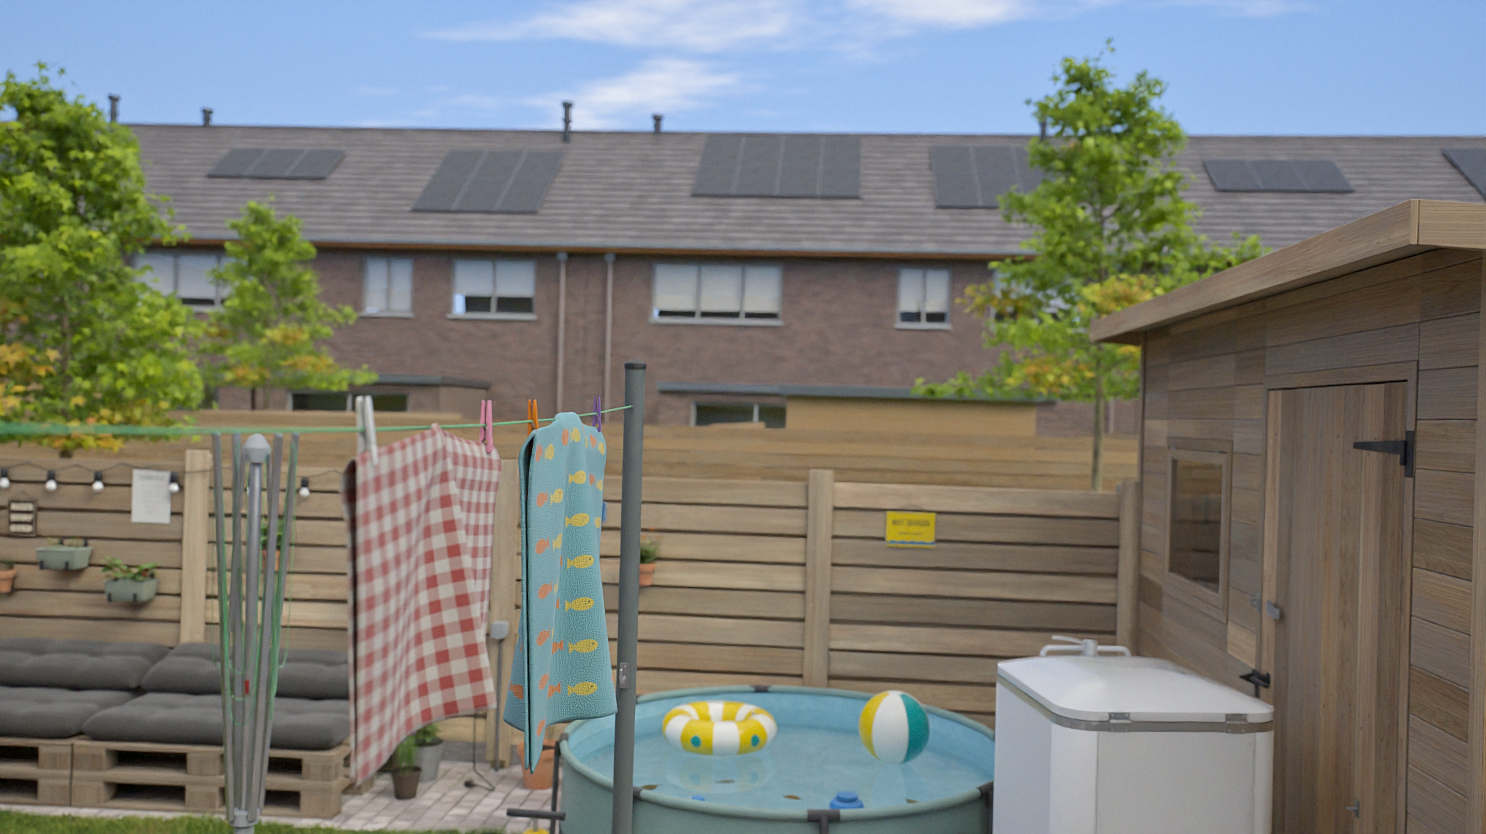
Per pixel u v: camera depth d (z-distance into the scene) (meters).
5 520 6.236
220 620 3.979
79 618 6.226
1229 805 3.366
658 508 5.968
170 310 8.816
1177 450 5.141
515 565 6.018
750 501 5.933
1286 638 3.856
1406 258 3.128
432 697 1.394
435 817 5.316
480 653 1.414
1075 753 3.340
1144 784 3.341
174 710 5.483
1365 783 3.272
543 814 3.987
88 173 8.625
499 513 6.012
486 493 1.624
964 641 5.850
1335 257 2.990
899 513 5.867
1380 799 3.183
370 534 1.221
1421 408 3.021
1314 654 3.631
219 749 5.294
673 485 5.962
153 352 8.472
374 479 1.228
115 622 6.193
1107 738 3.329
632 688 2.779
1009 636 5.834
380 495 1.242
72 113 8.404
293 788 5.265
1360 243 2.849
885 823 4.064
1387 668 3.158
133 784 5.665
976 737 5.231
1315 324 3.703
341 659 5.940
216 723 5.336
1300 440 3.784
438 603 1.403
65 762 5.349
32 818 5.189
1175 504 5.234
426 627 1.391
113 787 5.412
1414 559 3.035
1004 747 3.826
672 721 5.028
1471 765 2.727
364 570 1.213
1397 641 3.106
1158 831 3.346
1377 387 3.259
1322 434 3.615
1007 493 5.833
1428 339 2.996
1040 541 5.820
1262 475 4.110
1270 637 3.996
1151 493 5.560
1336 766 3.459
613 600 5.987
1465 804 2.772
